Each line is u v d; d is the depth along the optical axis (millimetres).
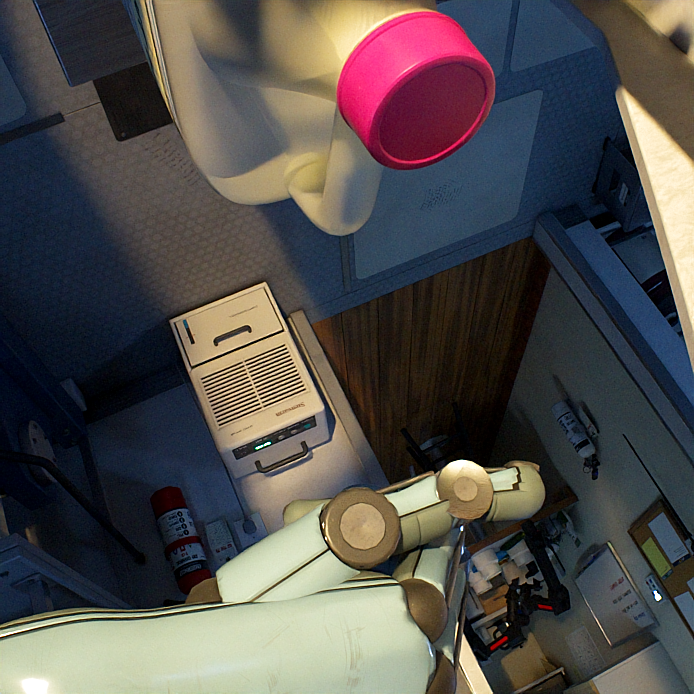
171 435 2397
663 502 2790
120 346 2323
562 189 2680
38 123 1556
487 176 2419
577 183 2690
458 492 218
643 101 425
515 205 2631
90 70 473
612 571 3507
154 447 2378
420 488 220
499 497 222
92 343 2250
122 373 2445
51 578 1290
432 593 199
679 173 395
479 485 221
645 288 2773
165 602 2007
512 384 3889
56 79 1493
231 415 2117
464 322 3214
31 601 1291
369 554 204
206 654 175
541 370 3477
